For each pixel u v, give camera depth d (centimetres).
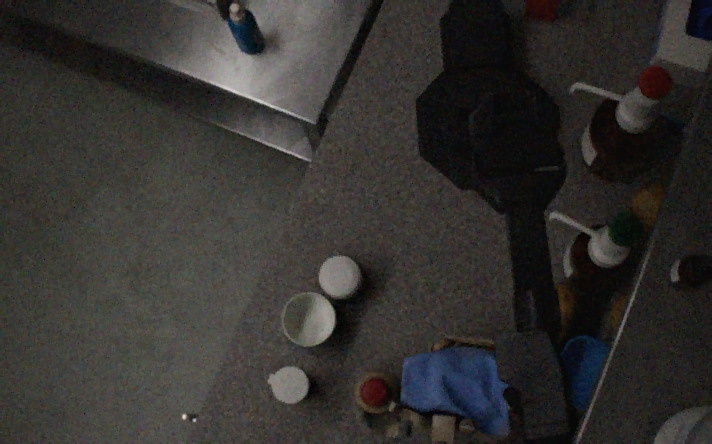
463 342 133.6
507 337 96.3
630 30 147.9
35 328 236.6
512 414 125.0
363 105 148.0
